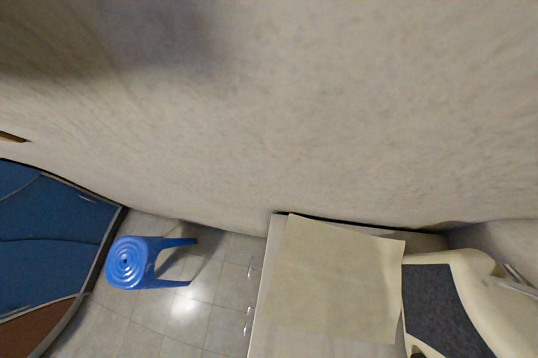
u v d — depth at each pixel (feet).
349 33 0.178
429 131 0.287
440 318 0.457
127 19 0.178
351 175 0.518
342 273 0.857
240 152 0.507
